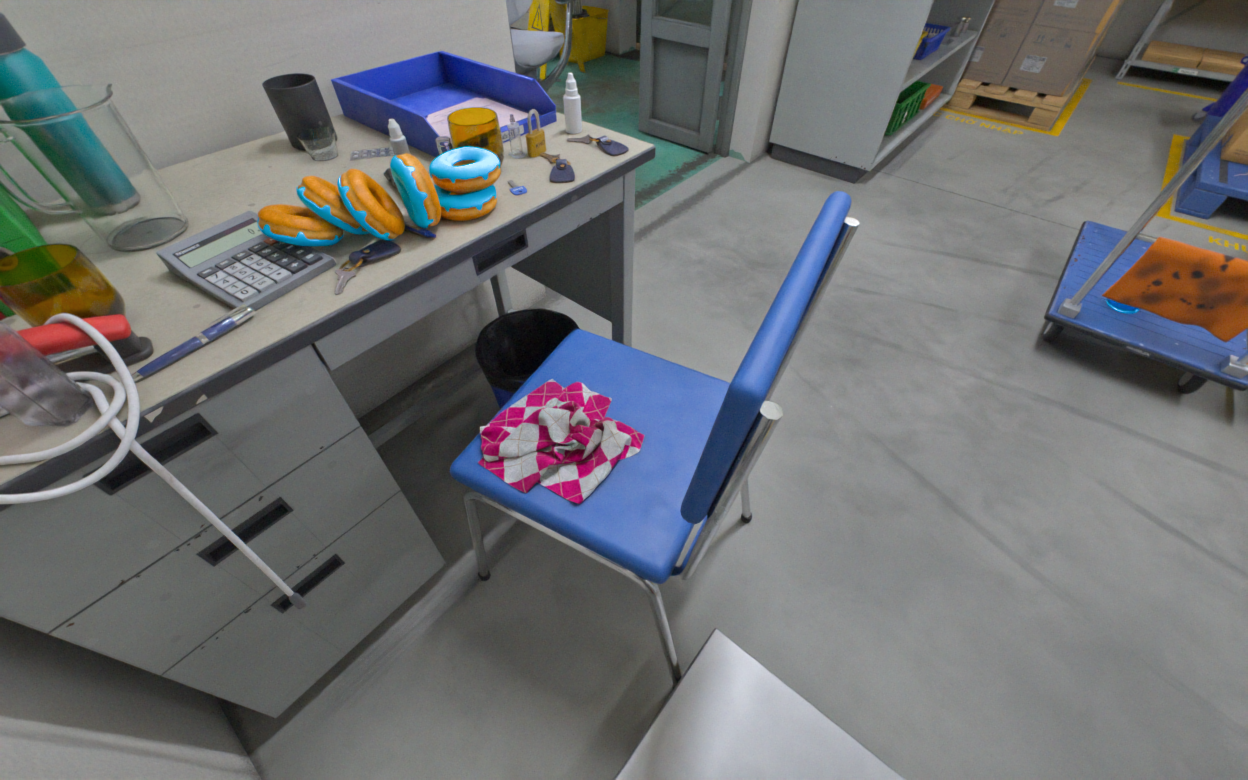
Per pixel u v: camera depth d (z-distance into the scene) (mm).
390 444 1378
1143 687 987
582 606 1088
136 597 603
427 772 894
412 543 974
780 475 1314
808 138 2435
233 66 871
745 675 903
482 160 698
